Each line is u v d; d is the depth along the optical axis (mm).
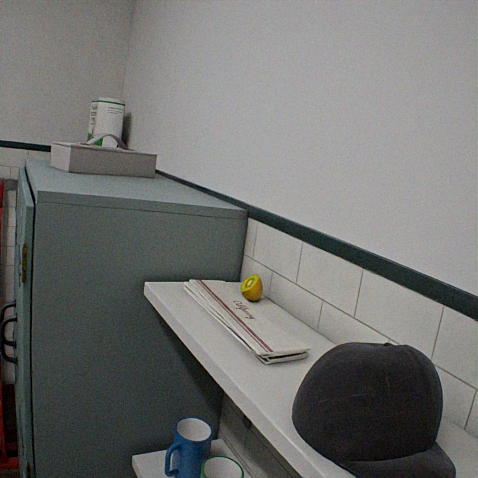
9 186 1670
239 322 636
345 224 668
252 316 670
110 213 748
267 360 566
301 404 427
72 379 768
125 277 789
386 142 597
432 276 524
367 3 625
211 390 955
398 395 365
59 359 747
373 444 362
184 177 1210
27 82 1625
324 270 706
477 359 459
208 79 1103
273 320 727
